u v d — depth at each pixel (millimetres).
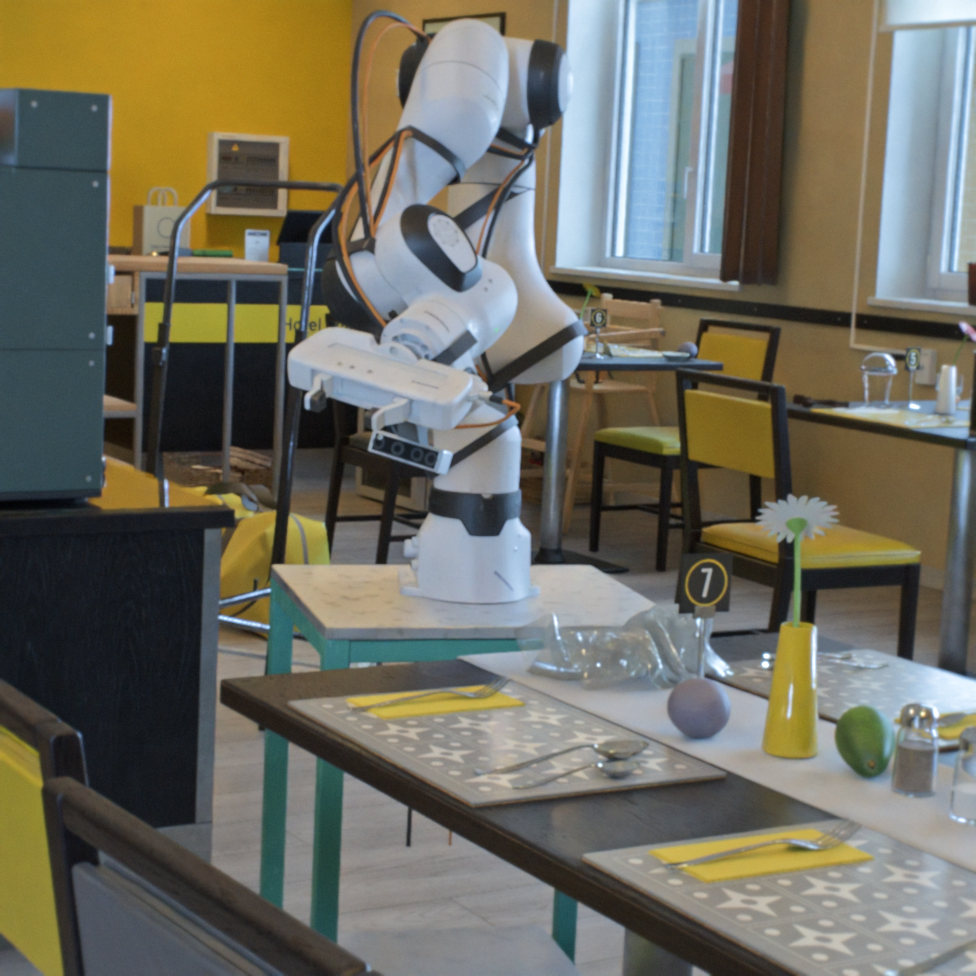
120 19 10289
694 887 1622
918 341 7384
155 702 3539
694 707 2058
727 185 8127
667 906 1591
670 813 1834
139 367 7552
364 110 2337
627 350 7491
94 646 3468
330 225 9468
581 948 3643
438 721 2095
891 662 2474
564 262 9361
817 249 7831
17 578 3384
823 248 7801
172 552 3517
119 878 1416
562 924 3072
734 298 8263
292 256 9187
